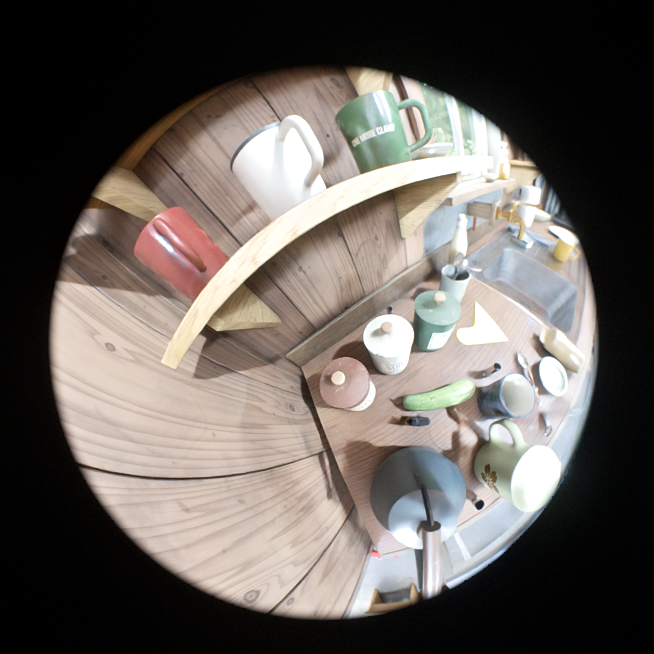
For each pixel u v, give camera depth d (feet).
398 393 0.950
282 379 1.366
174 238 0.186
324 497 0.682
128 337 0.278
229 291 0.285
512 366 0.519
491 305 0.787
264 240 0.243
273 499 0.444
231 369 0.837
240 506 0.311
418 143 0.175
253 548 0.185
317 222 0.254
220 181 0.342
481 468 0.341
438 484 0.330
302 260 0.838
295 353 1.370
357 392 0.731
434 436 0.663
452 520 0.177
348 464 0.829
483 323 0.781
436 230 0.940
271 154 0.178
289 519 0.399
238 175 0.225
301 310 1.118
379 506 0.419
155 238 0.185
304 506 0.524
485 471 0.302
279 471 0.613
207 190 0.343
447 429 0.638
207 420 0.481
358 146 0.244
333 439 0.992
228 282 0.270
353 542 0.446
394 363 0.838
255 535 0.239
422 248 1.067
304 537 0.347
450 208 0.772
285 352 1.384
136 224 0.229
